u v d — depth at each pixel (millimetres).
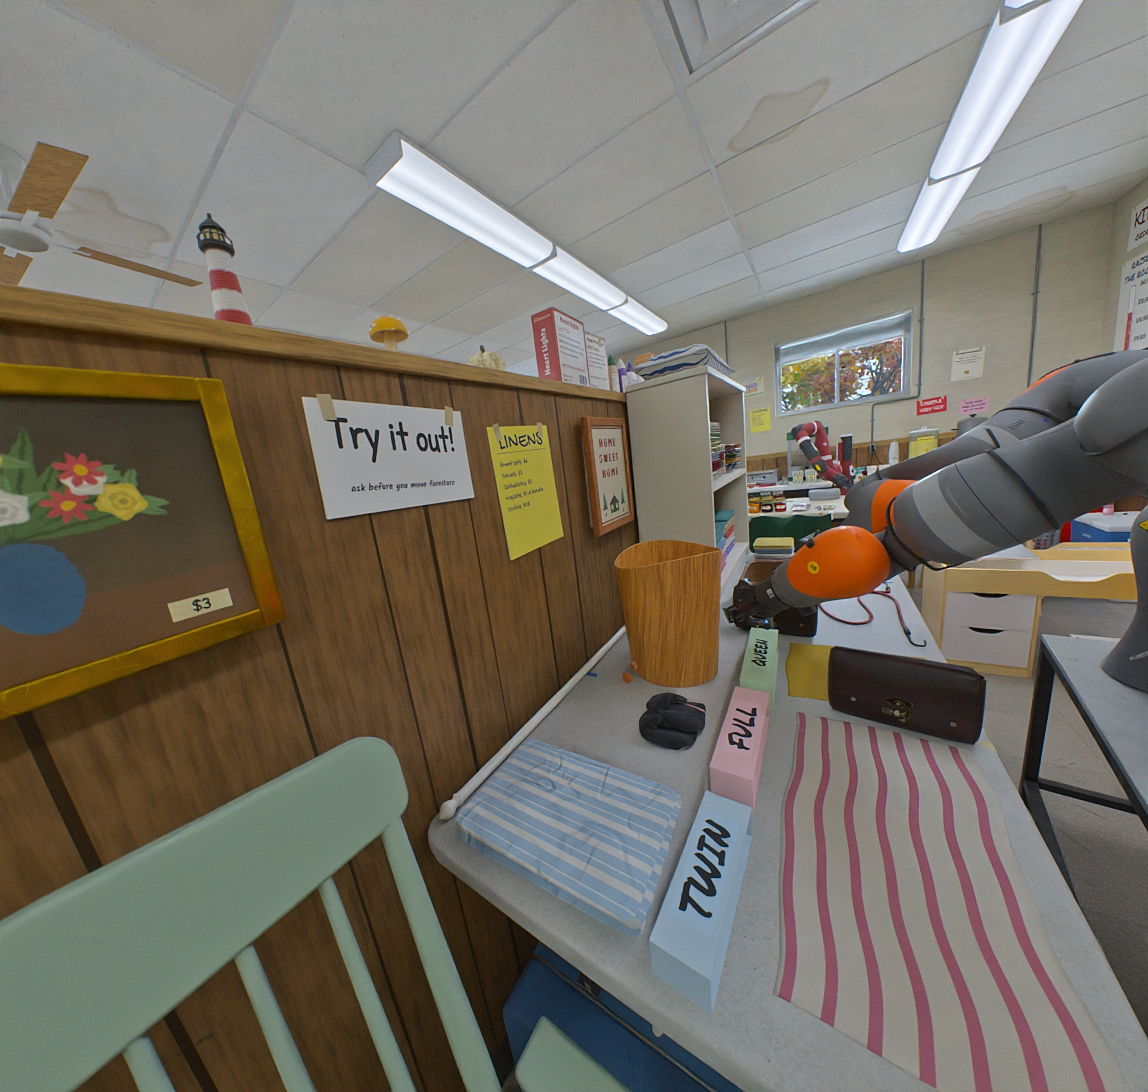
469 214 1987
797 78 1560
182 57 1160
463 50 1282
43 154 1105
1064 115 1935
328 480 508
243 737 430
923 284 3642
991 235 3265
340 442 523
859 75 1578
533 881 498
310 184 1741
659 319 4160
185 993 242
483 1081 348
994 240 3338
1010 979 347
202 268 2205
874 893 437
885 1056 315
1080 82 1732
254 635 441
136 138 1385
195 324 388
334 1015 505
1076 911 388
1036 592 1661
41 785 310
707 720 770
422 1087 618
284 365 467
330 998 501
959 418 3721
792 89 1609
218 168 1575
